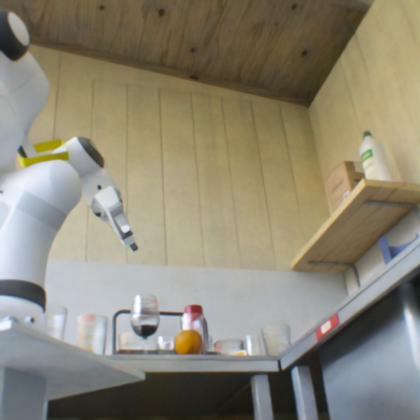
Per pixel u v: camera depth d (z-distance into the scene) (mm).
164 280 2082
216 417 1879
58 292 1951
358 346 1158
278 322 2117
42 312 987
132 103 2492
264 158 2530
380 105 2150
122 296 2006
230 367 1344
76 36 2562
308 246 2097
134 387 1500
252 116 2648
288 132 2655
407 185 1799
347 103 2397
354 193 1807
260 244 2283
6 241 1010
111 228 2140
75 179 1075
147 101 2521
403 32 2041
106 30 2528
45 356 862
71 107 2390
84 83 2478
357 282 2184
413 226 1893
